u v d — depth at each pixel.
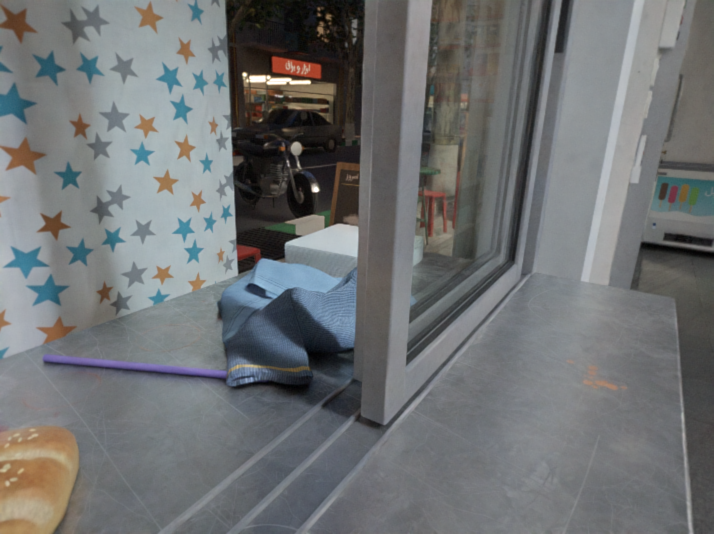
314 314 0.463
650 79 1.494
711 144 4.722
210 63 0.714
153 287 0.697
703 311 3.165
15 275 0.540
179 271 0.720
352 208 3.743
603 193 0.745
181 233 0.709
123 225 0.640
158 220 0.679
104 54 0.575
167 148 0.663
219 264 0.807
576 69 0.632
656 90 1.610
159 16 0.617
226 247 0.830
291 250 0.686
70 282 0.579
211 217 0.764
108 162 0.606
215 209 0.773
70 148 0.552
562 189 0.679
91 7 0.553
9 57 0.487
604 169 0.675
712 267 4.160
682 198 4.420
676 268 4.095
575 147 0.656
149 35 0.613
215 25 0.716
